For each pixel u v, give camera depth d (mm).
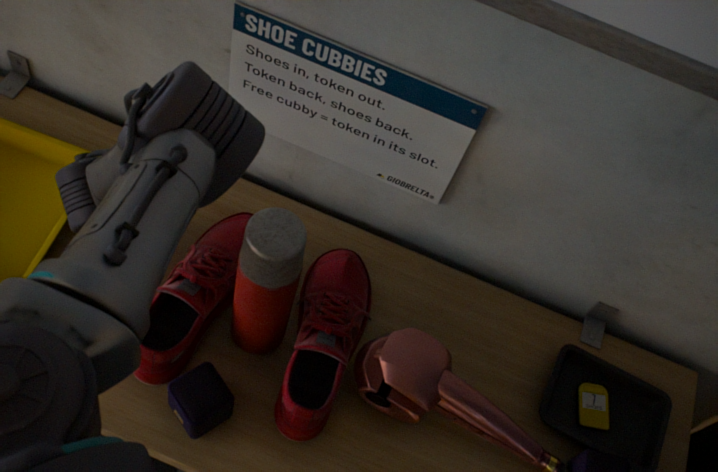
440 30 781
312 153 1022
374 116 911
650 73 731
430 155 931
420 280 1066
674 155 801
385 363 882
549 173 890
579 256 992
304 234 776
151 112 530
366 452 933
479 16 750
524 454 934
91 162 731
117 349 432
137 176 502
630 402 1027
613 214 906
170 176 508
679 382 1060
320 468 914
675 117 762
